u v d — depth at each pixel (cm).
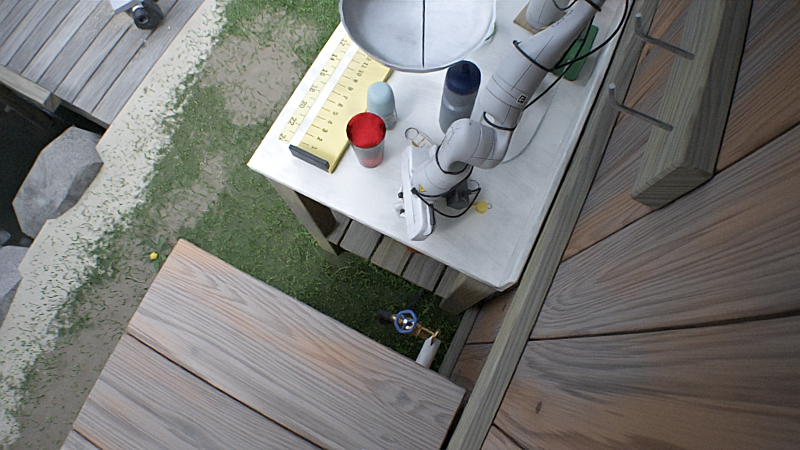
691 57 45.3
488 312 132.0
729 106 39.6
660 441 28.1
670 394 29.7
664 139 43.8
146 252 184.8
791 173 27.0
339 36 113.5
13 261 185.5
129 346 83.3
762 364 22.5
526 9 115.5
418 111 108.0
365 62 110.6
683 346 31.0
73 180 187.0
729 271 29.6
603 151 83.1
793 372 20.0
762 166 30.8
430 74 110.8
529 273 80.3
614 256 53.8
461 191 94.4
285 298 86.3
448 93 89.1
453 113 94.5
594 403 40.4
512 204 101.9
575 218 79.5
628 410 34.1
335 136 105.1
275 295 86.4
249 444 79.1
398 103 108.5
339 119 106.3
